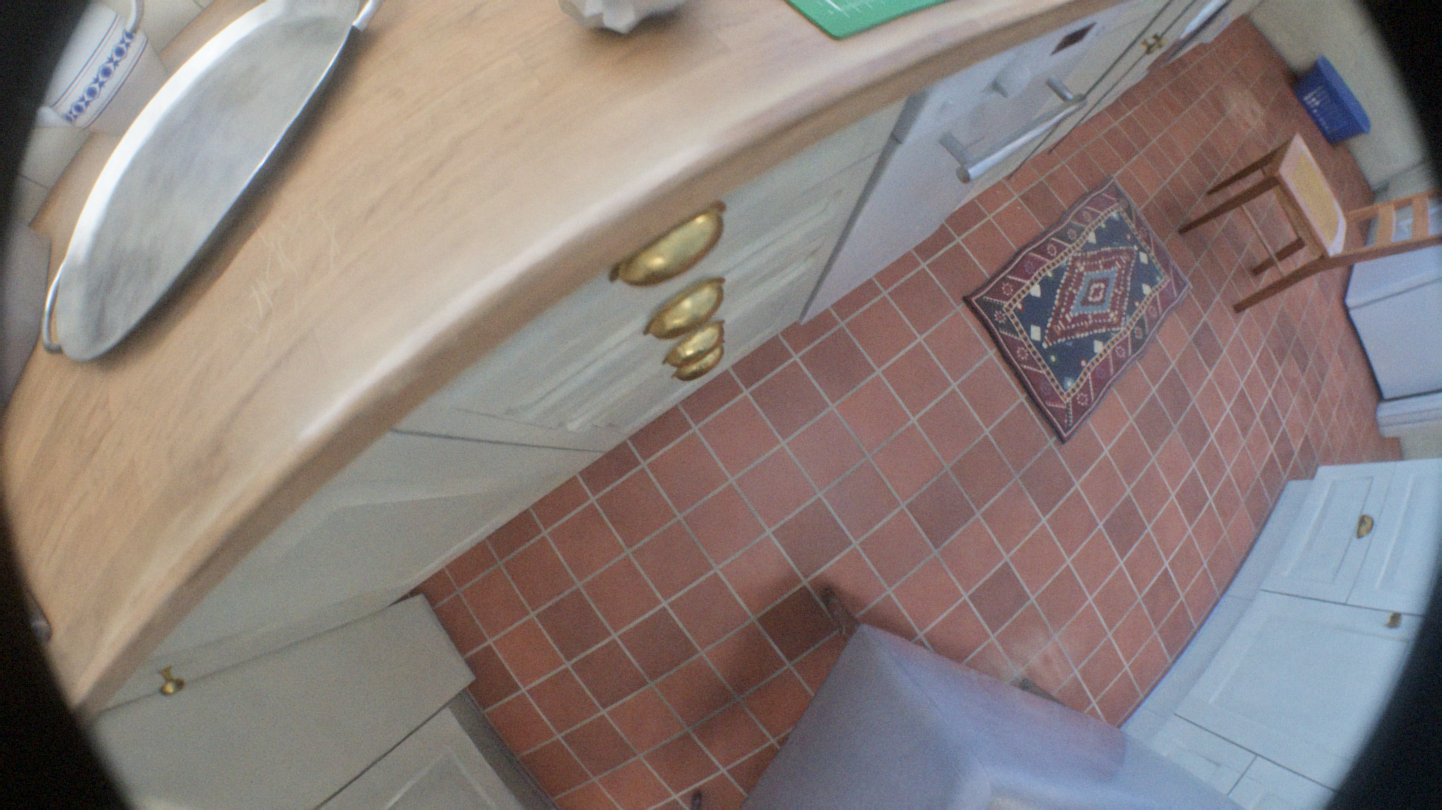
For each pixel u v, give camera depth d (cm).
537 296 20.3
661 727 94.0
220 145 20.2
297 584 38.2
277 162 20.1
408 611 90.0
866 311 113.5
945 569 101.5
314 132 20.4
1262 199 127.0
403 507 42.4
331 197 19.4
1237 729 58.6
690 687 96.1
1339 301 118.9
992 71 34.7
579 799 89.2
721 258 41.5
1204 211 123.6
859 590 100.7
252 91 21.0
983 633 98.1
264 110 20.5
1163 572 99.6
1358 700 37.0
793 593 100.7
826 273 73.4
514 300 19.3
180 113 21.3
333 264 18.6
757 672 96.9
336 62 20.4
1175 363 111.8
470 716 90.1
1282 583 76.8
